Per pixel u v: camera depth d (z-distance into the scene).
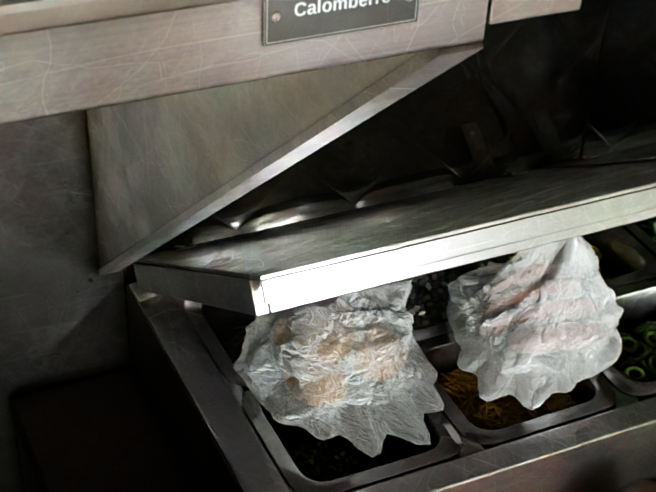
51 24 0.432
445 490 1.133
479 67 1.398
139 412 1.358
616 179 1.168
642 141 1.584
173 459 1.305
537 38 1.409
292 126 0.725
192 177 0.933
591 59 1.466
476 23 0.538
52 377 1.386
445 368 1.311
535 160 1.521
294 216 1.404
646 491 1.178
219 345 1.274
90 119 1.199
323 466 1.238
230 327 1.366
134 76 0.481
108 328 1.381
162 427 1.341
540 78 1.446
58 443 1.314
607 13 1.436
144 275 1.279
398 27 0.521
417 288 1.427
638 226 1.568
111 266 1.258
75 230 1.287
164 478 1.283
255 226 1.389
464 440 1.188
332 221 1.298
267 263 1.015
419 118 1.402
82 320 1.359
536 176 1.380
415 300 1.404
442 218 1.112
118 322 1.383
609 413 1.222
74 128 1.218
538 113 1.478
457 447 1.176
